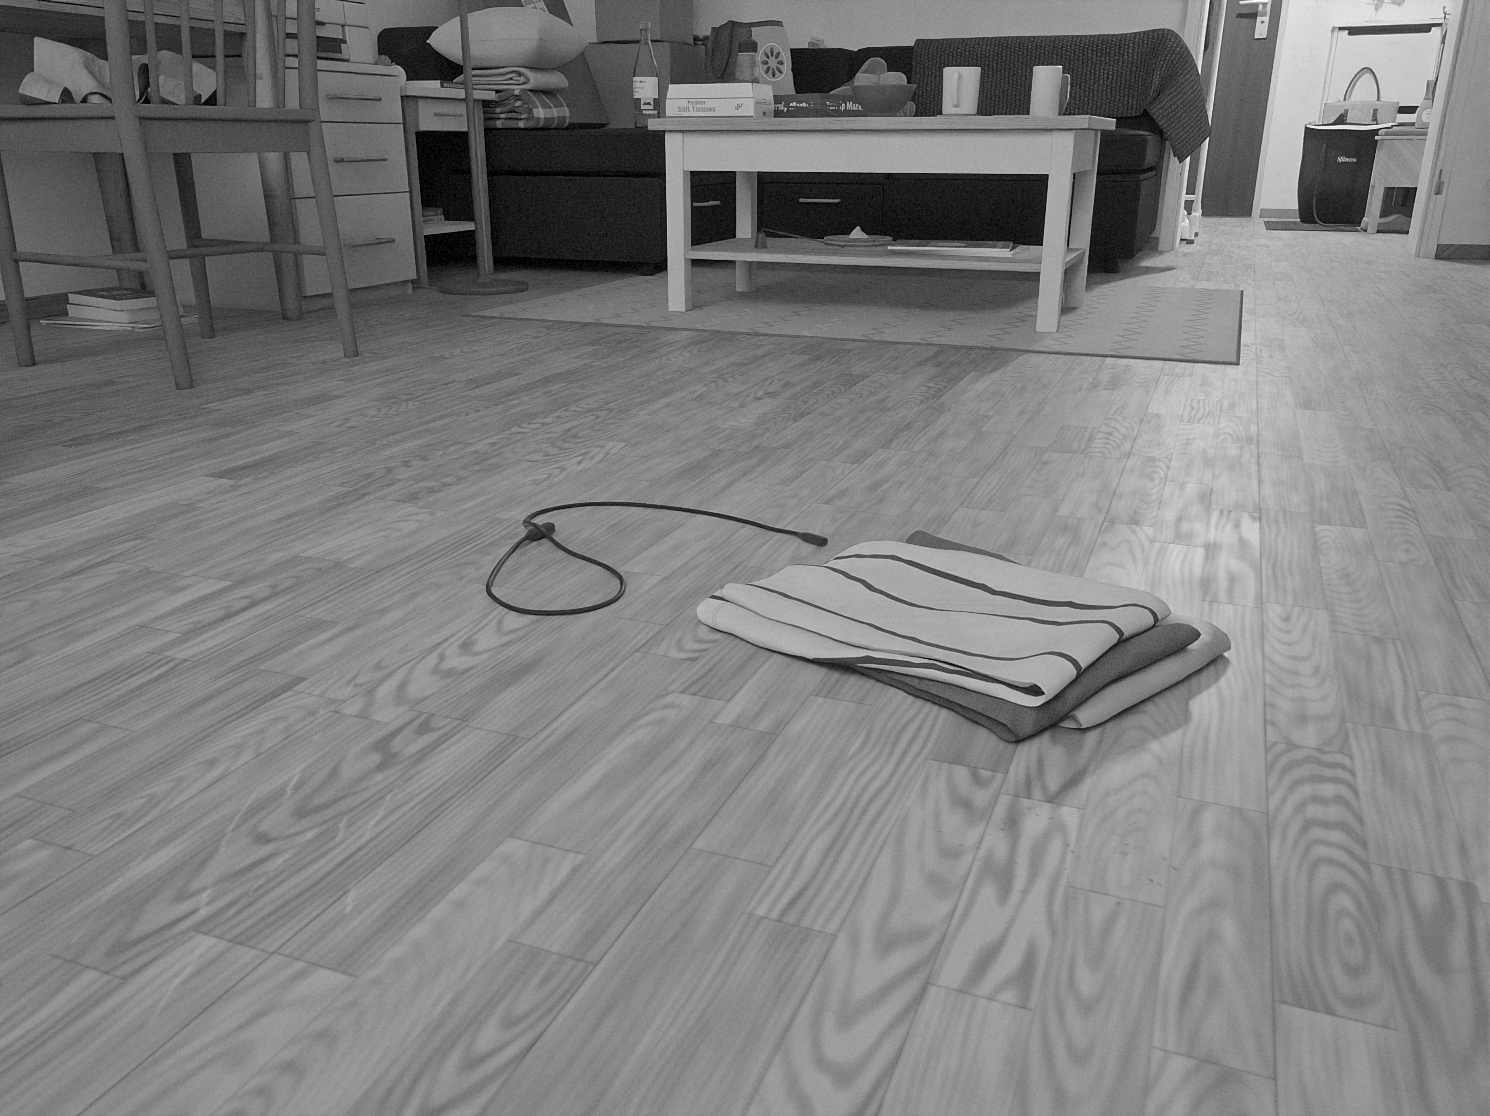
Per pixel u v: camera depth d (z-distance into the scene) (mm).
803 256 2788
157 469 1548
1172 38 4093
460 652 998
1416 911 666
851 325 2722
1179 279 3653
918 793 783
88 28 2526
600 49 4346
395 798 777
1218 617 1072
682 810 763
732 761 823
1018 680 848
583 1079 545
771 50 4120
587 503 1392
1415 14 5941
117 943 638
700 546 1258
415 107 3345
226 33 2618
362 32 3072
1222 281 3599
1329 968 620
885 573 1094
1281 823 750
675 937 642
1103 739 854
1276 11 6128
